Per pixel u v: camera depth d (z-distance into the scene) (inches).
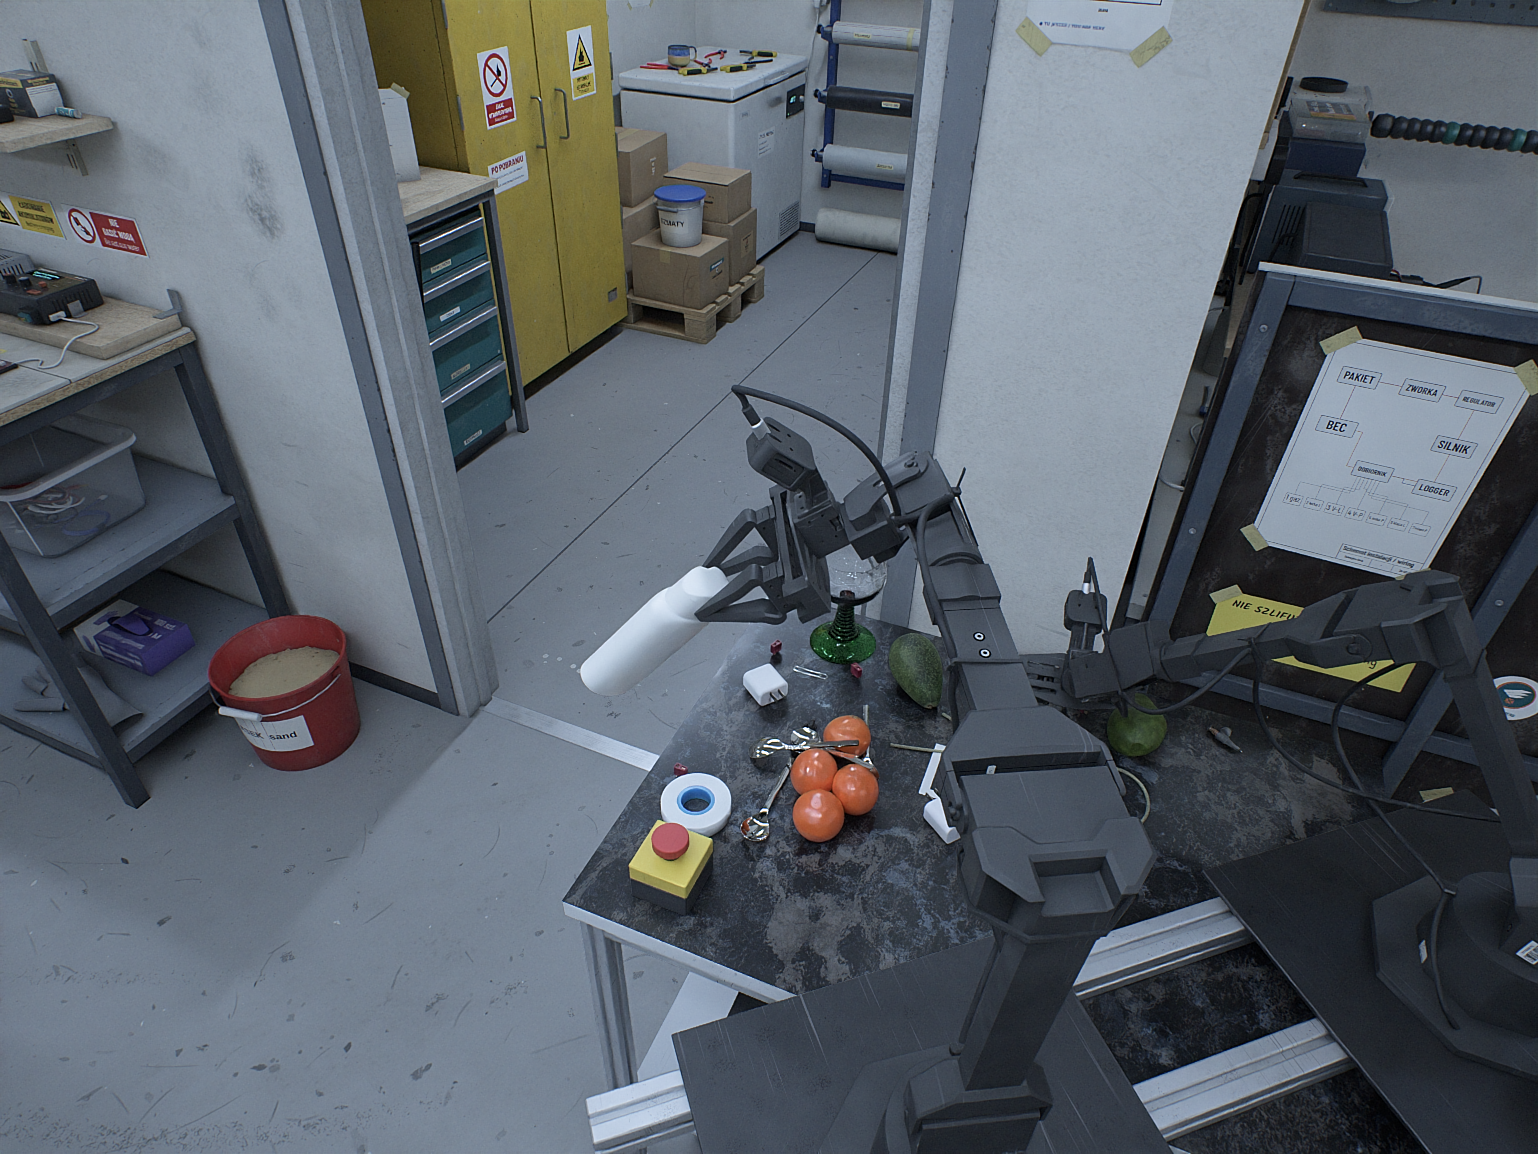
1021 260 47.41
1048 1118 32.83
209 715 90.92
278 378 75.05
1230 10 38.70
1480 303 41.78
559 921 74.61
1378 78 91.29
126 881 76.55
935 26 43.26
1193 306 45.40
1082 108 42.72
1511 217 93.06
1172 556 53.37
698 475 126.79
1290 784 47.66
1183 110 41.23
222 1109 63.19
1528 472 44.66
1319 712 55.23
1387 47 89.78
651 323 163.61
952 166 46.05
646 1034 67.75
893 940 40.44
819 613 29.88
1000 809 21.43
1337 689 54.67
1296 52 92.69
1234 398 47.35
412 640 87.87
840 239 196.92
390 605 86.17
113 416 87.26
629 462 129.01
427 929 73.81
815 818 43.05
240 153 63.87
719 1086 33.77
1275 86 39.48
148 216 70.81
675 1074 34.30
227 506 82.45
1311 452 48.04
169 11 59.80
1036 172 44.92
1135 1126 33.03
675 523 117.87
